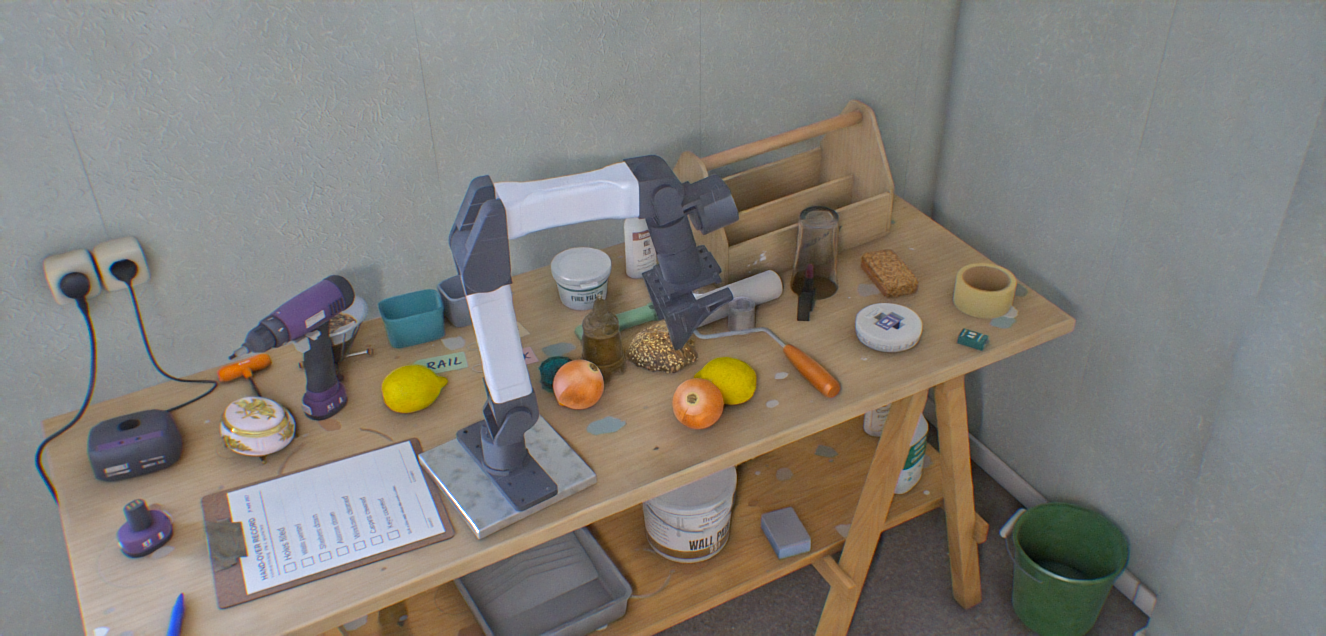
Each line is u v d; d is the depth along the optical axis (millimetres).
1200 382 2257
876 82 2515
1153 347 2333
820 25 2363
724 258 2143
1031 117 2432
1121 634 2533
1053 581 2413
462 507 1740
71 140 1793
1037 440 2730
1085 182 2357
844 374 2001
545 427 1875
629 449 1862
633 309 2125
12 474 2029
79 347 1969
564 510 1760
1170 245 2219
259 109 1905
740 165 2452
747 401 1949
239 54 1846
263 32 1846
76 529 1752
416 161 2087
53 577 2173
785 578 2664
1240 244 2083
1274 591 2123
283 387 2000
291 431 1855
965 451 2267
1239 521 2143
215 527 1722
